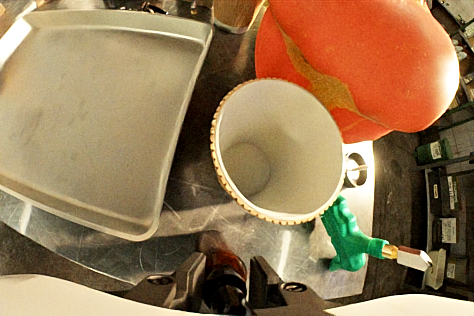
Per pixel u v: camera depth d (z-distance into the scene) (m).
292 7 0.092
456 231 1.007
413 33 0.066
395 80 0.079
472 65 1.022
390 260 1.195
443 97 0.075
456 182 1.141
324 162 0.127
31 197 0.114
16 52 0.164
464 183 1.146
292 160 0.169
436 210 1.125
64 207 0.130
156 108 0.201
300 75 0.131
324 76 0.112
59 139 0.161
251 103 0.132
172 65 0.223
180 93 0.214
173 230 0.171
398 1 0.066
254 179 0.203
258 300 0.056
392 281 1.142
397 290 1.129
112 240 0.152
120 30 0.220
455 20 1.083
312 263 0.194
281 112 0.146
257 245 0.186
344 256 0.162
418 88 0.075
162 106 0.203
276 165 0.198
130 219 0.161
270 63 0.148
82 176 0.159
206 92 0.224
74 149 0.164
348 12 0.075
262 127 0.175
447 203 1.169
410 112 0.086
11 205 0.122
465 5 0.947
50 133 0.159
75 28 0.203
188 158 0.196
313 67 0.112
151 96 0.204
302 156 0.155
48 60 0.178
